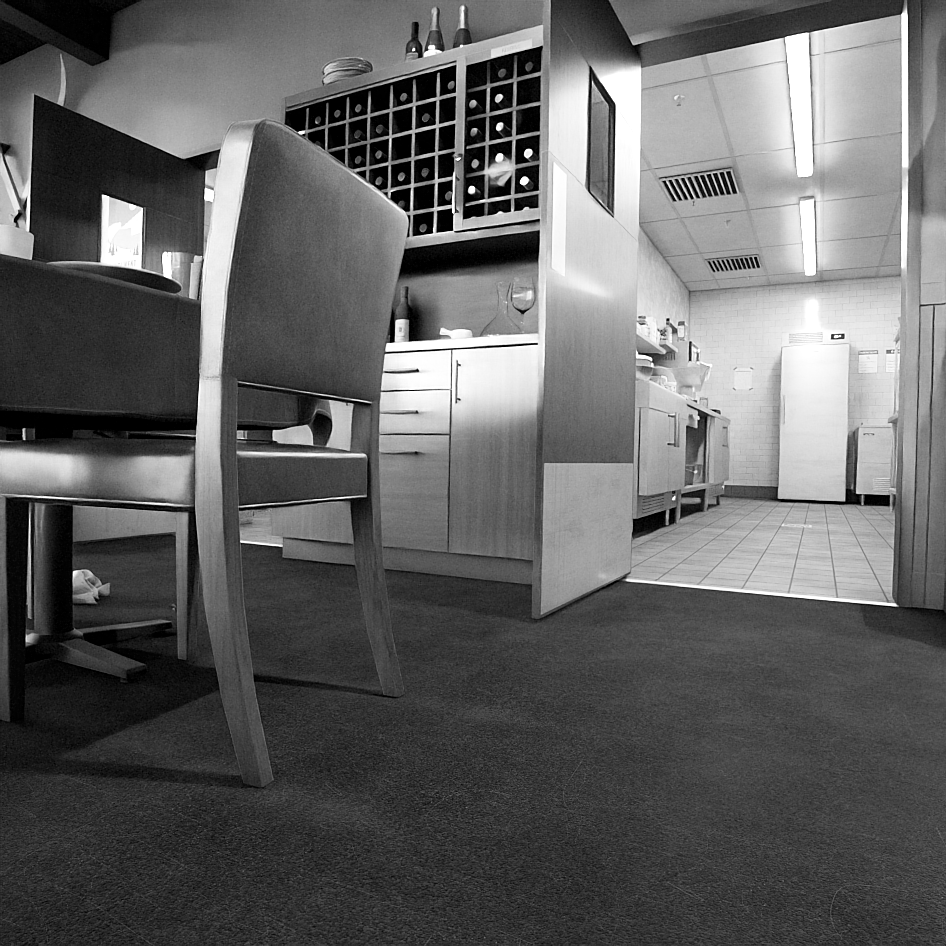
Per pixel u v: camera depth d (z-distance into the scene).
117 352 1.198
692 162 5.245
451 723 1.202
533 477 2.457
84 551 3.104
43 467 1.076
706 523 5.163
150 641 1.668
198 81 3.693
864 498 8.373
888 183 5.490
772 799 0.941
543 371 1.925
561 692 1.373
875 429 7.689
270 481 1.059
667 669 1.535
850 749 1.108
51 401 1.095
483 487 2.546
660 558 3.279
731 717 1.248
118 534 3.450
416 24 2.897
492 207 2.599
